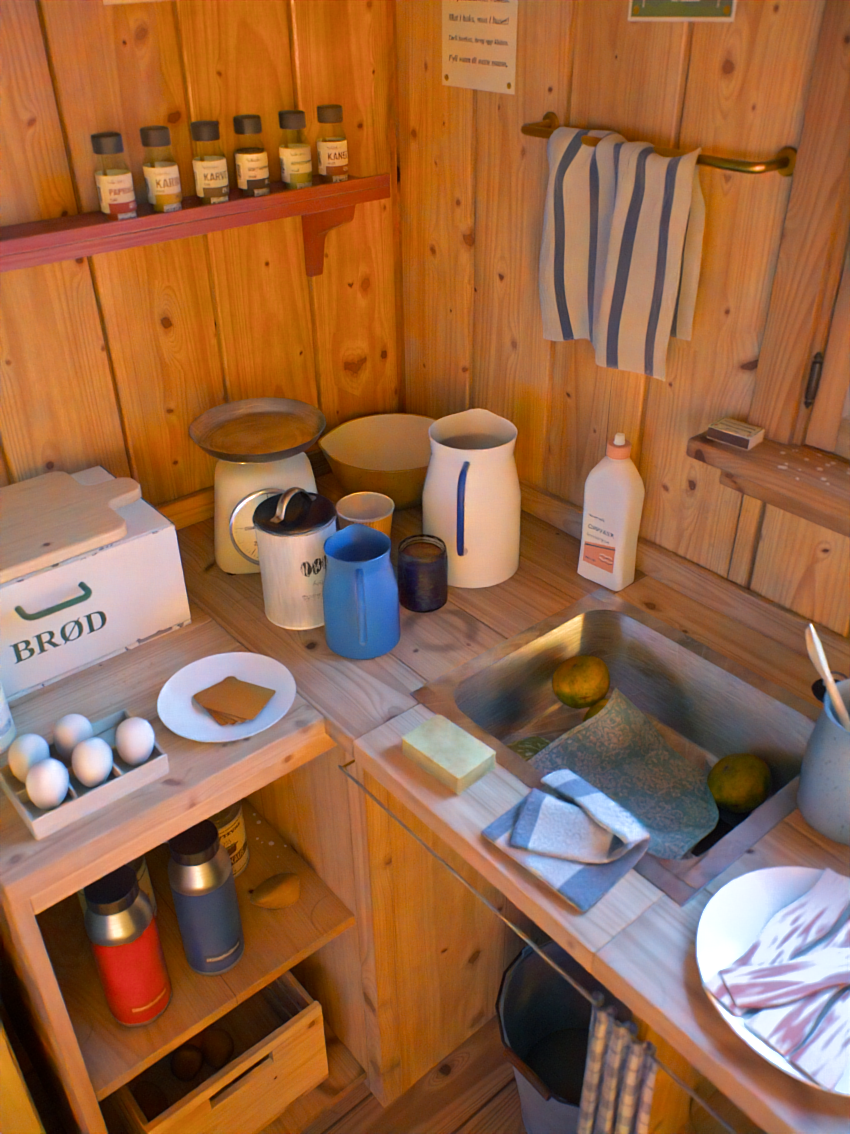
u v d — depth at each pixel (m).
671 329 1.238
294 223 1.519
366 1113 1.674
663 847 1.180
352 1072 1.682
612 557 1.397
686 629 1.349
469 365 1.635
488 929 1.663
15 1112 1.225
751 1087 0.816
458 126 1.455
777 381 1.178
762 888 0.967
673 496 1.389
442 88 1.452
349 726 1.190
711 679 1.295
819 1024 0.858
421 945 1.537
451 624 1.364
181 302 1.447
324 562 1.319
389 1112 1.675
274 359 1.594
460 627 1.358
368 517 1.537
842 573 1.222
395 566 1.495
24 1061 1.760
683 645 1.315
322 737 1.240
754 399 1.212
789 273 1.117
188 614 1.362
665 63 1.160
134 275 1.384
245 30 1.347
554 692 1.358
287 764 1.217
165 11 1.273
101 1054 1.286
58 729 1.104
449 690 1.241
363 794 1.281
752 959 0.892
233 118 1.322
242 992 1.358
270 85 1.401
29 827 1.049
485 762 1.106
